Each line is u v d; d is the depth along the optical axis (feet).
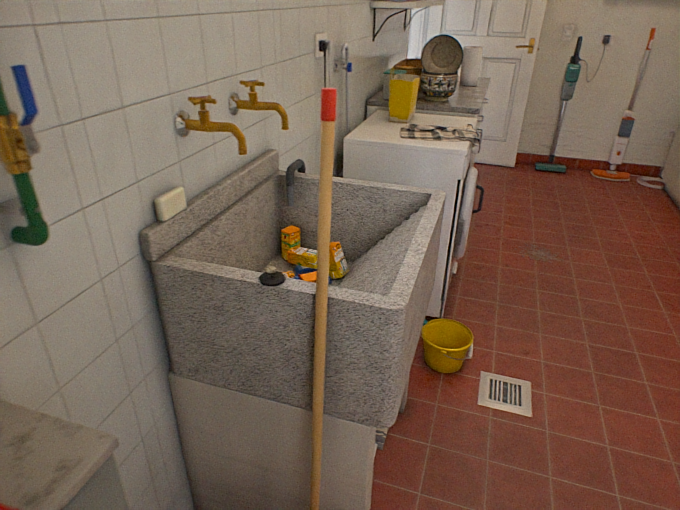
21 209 2.347
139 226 3.378
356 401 3.445
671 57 12.586
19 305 2.576
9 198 2.424
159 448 4.074
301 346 3.370
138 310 3.516
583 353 7.069
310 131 6.223
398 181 6.843
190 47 3.601
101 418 3.329
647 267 9.323
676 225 11.035
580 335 7.440
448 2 13.230
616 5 12.451
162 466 4.164
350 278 4.746
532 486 5.157
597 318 7.836
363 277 4.279
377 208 4.955
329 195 2.774
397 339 3.116
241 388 3.774
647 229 10.827
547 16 13.010
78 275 2.927
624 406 6.177
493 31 13.130
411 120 7.773
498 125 14.134
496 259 9.517
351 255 5.312
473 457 5.463
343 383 3.405
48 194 2.635
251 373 3.659
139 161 3.273
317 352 3.194
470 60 9.674
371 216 5.018
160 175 3.506
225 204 4.264
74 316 2.949
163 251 3.523
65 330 2.901
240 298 3.344
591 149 14.140
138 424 3.740
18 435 2.193
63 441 2.167
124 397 3.526
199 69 3.750
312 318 3.222
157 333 3.781
